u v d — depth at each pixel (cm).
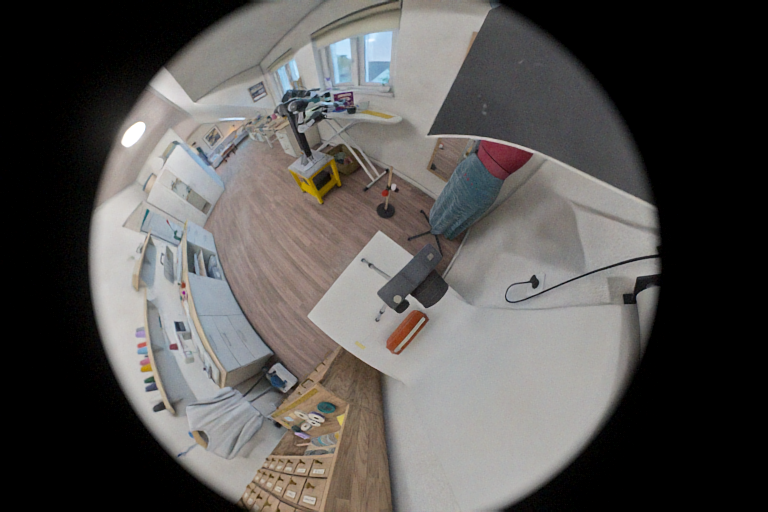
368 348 59.2
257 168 176.1
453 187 69.1
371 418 31.9
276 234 146.4
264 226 148.8
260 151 191.6
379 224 148.7
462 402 18.6
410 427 21.5
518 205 58.3
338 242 144.5
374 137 125.9
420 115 71.9
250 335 101.0
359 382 60.5
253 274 136.1
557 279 14.8
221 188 157.4
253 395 52.4
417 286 22.1
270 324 124.7
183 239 52.8
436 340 57.2
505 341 24.9
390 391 56.8
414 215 151.4
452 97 5.3
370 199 154.9
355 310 63.1
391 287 21.2
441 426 13.7
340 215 150.7
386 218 150.2
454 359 41.0
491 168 40.2
